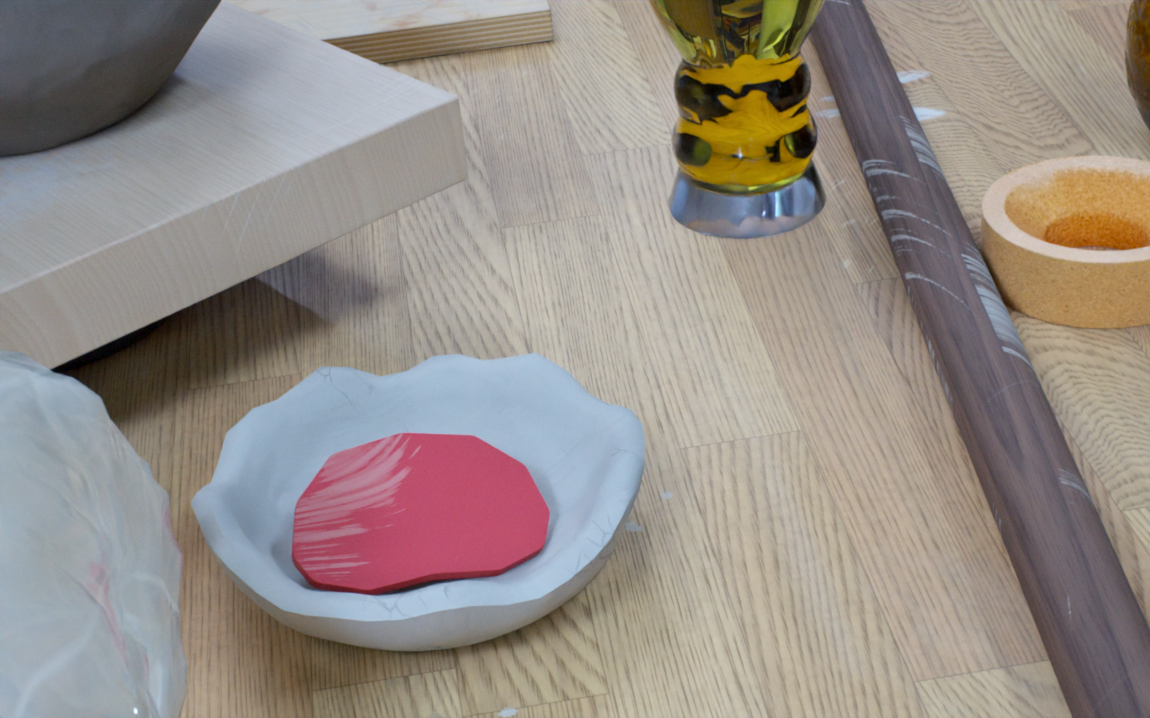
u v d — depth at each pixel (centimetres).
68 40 65.1
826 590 60.5
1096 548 56.4
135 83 69.6
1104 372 69.8
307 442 65.3
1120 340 71.5
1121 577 55.6
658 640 59.2
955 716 55.2
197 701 58.6
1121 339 71.6
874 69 86.9
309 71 75.5
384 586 59.2
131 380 75.1
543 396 65.2
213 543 58.4
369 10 102.1
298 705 58.0
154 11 66.8
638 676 57.8
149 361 76.2
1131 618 53.7
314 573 58.9
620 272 79.2
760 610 60.0
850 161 86.1
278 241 68.9
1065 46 94.9
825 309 75.3
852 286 76.6
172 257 66.0
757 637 58.9
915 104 90.6
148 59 68.3
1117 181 77.0
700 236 81.3
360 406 66.4
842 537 62.8
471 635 56.7
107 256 64.2
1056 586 55.4
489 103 94.9
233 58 77.3
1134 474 64.4
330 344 76.2
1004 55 94.6
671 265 79.3
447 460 61.8
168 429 71.8
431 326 76.7
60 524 45.3
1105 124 87.1
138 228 65.0
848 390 70.2
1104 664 52.2
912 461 66.1
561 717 56.6
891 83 85.8
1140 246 76.1
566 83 96.2
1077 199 77.1
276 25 80.0
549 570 56.6
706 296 76.9
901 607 59.5
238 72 76.0
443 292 79.0
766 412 69.4
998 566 60.8
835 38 91.2
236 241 67.6
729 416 69.4
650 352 73.6
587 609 60.7
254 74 75.7
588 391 71.6
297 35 78.9
